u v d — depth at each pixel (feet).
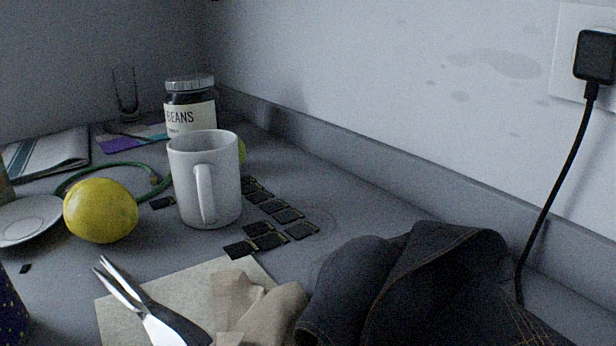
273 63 2.138
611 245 0.741
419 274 0.963
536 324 0.655
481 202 1.098
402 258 0.898
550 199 0.857
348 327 0.719
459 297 0.840
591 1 0.675
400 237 1.116
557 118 0.856
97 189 1.062
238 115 2.654
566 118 0.832
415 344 0.734
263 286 0.957
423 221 1.063
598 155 0.772
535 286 0.897
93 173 1.736
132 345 0.747
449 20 1.076
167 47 2.922
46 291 0.909
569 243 0.847
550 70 0.836
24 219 1.254
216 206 1.204
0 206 1.298
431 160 1.315
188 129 1.841
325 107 1.810
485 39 0.986
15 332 0.672
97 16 2.482
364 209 1.365
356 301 0.790
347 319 0.730
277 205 1.391
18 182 1.628
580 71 0.683
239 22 2.390
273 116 2.188
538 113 0.904
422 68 1.235
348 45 1.538
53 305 0.859
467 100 1.110
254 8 2.162
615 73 0.615
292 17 1.840
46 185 1.605
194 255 1.109
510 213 1.008
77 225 1.033
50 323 0.795
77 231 1.049
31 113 2.439
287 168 1.745
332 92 1.729
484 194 1.081
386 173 1.470
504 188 1.066
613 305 0.740
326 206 1.394
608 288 0.751
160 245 1.157
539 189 0.955
